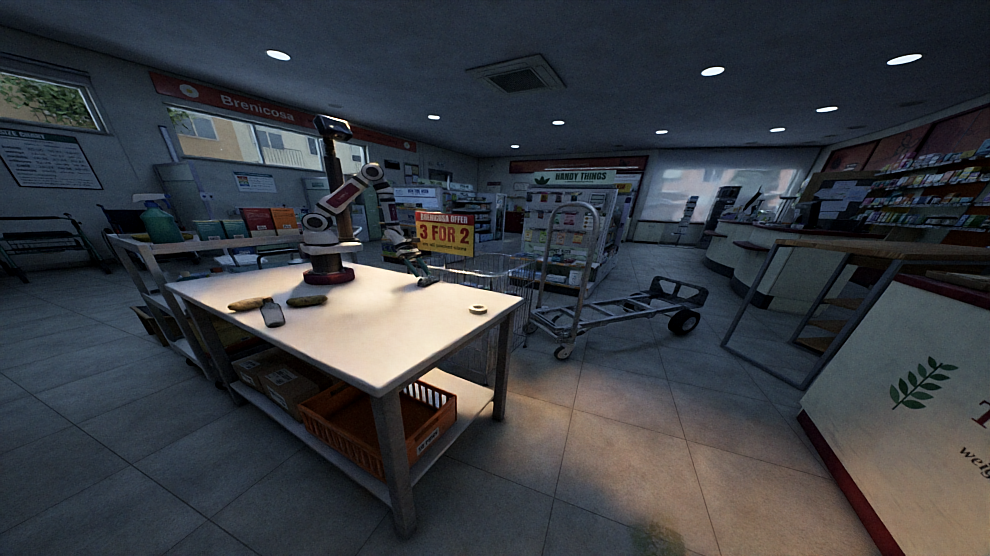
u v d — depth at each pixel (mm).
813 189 4766
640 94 3597
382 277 1145
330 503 848
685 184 6864
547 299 2762
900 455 788
